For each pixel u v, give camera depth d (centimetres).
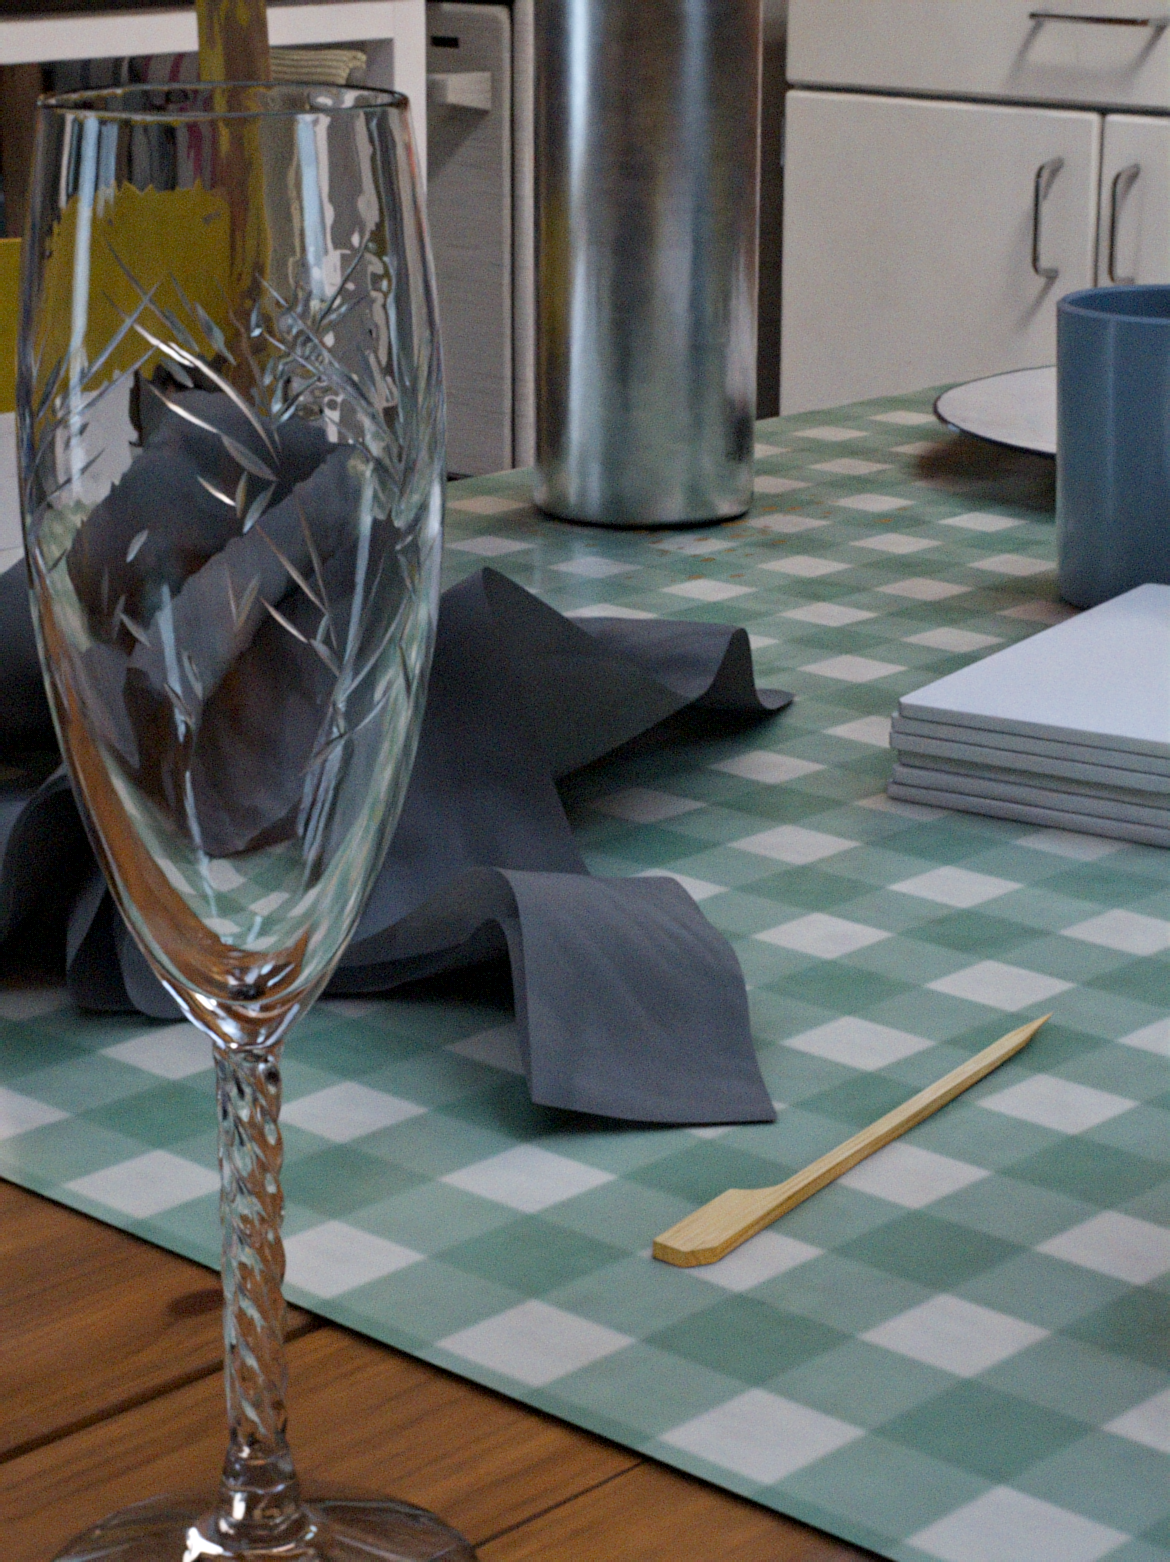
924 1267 61.3
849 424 142.4
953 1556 51.3
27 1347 58.4
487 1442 55.1
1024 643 94.7
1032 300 345.6
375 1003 74.6
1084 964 77.1
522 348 361.8
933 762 89.0
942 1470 53.9
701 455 121.4
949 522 123.5
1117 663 92.6
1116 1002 74.7
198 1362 57.8
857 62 354.4
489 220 361.0
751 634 107.1
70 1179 65.1
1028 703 88.5
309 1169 65.6
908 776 89.2
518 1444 55.1
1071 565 110.1
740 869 83.8
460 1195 64.4
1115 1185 64.9
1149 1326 59.0
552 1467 54.3
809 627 108.0
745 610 110.2
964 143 347.3
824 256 362.5
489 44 355.9
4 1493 53.5
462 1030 72.9
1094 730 86.0
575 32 117.7
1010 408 136.1
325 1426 55.7
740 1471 53.9
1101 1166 65.8
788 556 118.0
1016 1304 59.8
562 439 122.0
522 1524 52.5
